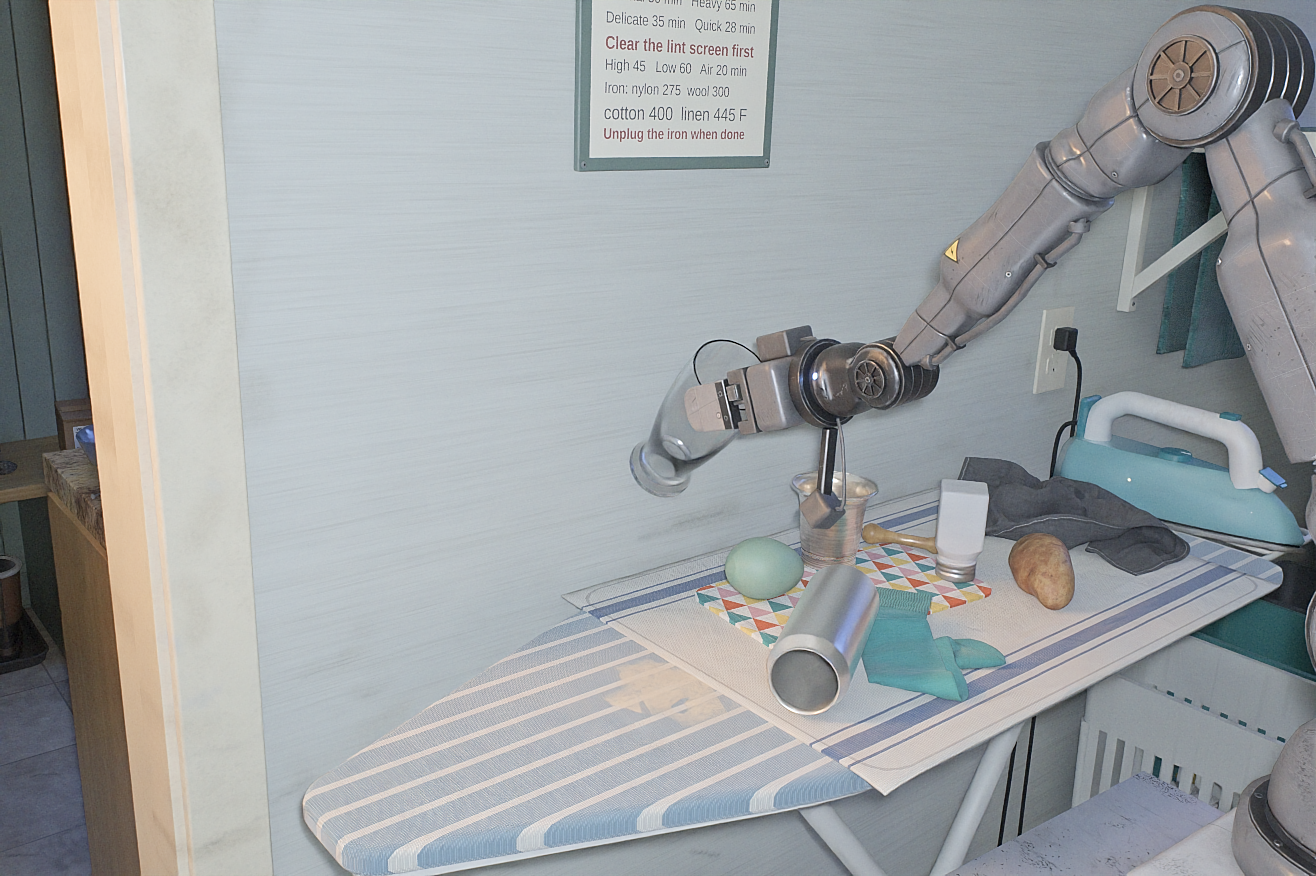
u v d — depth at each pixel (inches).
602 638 40.63
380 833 29.67
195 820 36.31
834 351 34.54
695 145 42.77
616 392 43.68
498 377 40.17
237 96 32.45
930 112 51.20
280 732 38.09
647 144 41.37
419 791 31.49
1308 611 22.86
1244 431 53.72
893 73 49.11
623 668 38.57
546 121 38.95
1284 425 23.00
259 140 33.12
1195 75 23.46
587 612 42.59
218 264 32.68
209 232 32.31
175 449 33.15
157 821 38.09
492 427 40.51
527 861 46.56
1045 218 27.81
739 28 42.77
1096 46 57.97
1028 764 69.55
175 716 35.49
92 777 59.32
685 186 43.41
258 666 36.44
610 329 42.78
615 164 40.72
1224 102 23.20
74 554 54.48
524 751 33.55
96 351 34.96
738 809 32.02
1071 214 27.40
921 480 57.35
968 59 51.98
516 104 38.08
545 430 42.00
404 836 29.58
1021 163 56.34
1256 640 79.29
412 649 40.61
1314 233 22.20
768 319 47.88
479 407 39.97
